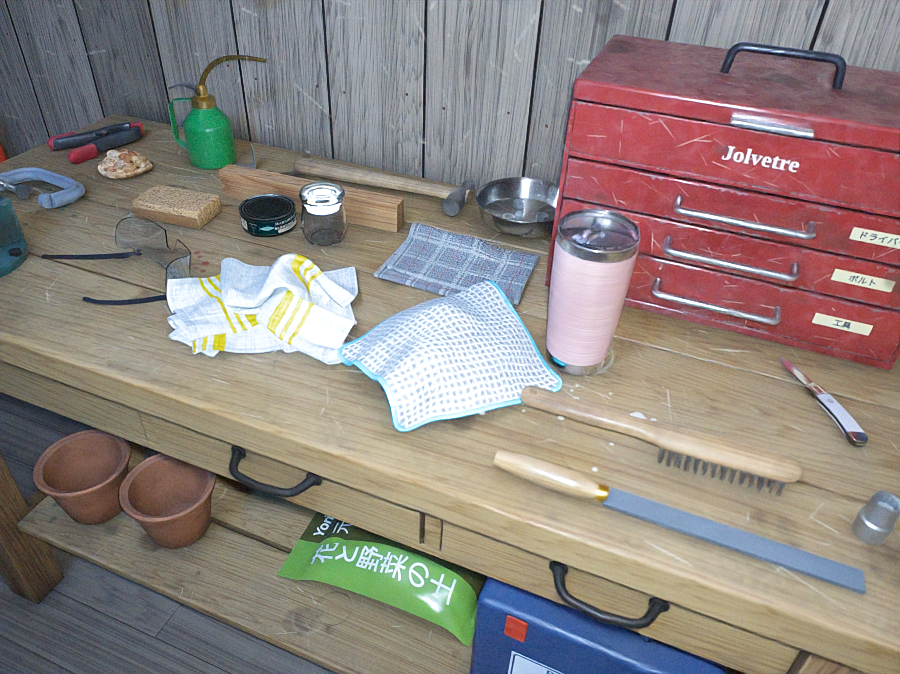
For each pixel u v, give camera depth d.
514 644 0.997
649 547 0.636
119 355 0.826
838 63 0.786
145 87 1.401
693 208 0.830
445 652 1.181
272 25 1.214
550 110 1.109
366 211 1.080
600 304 0.752
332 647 1.181
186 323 0.837
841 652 0.591
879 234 0.765
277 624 1.210
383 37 1.148
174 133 1.251
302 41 1.209
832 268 0.806
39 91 1.522
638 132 0.809
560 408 0.723
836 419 0.774
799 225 0.793
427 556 1.243
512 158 1.180
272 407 0.765
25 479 1.732
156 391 0.780
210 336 0.844
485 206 1.139
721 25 0.951
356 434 0.737
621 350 0.868
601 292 0.742
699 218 0.834
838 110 0.743
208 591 1.256
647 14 0.979
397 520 0.800
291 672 1.373
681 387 0.816
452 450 0.723
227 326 0.859
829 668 0.646
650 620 0.685
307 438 0.730
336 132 1.286
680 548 0.637
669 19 0.972
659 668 0.903
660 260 0.884
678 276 0.886
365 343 0.843
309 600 1.248
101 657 1.384
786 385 0.825
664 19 0.974
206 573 1.284
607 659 0.922
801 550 0.631
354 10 1.141
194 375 0.803
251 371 0.812
